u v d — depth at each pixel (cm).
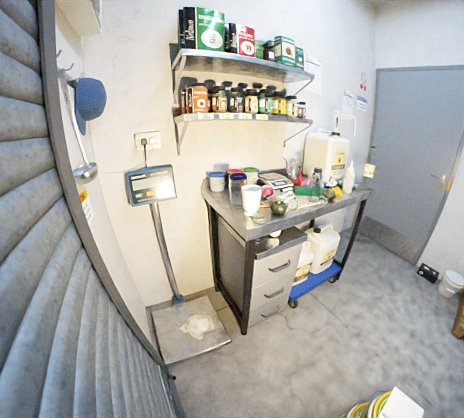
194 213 120.7
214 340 103.4
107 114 75.8
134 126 84.6
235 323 122.2
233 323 122.2
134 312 92.8
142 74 75.0
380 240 190.8
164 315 119.4
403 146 143.9
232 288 122.8
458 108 84.4
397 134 146.3
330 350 95.0
